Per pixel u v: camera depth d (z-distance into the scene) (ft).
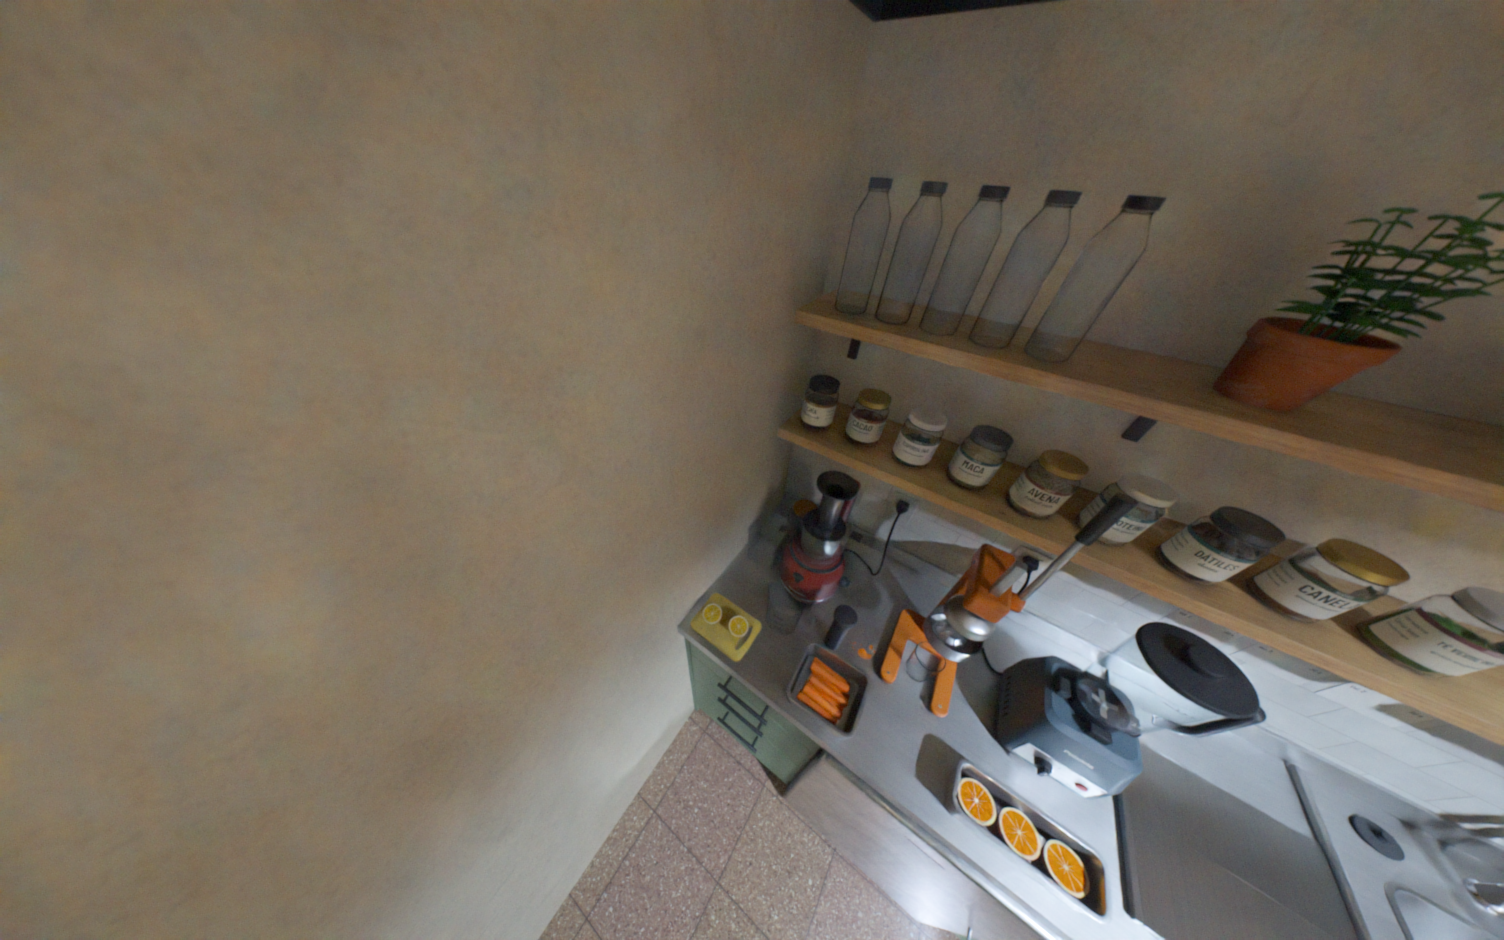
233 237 0.656
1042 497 2.237
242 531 0.815
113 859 0.860
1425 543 1.864
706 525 2.954
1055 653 3.303
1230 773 2.682
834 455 2.851
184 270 0.630
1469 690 1.651
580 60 0.976
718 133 1.451
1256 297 1.765
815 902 3.989
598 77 1.027
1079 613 3.128
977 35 1.833
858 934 3.836
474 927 2.487
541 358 1.226
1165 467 2.303
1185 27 1.513
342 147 0.714
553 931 3.765
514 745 2.005
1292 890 2.231
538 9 0.866
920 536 3.680
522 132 0.936
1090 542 1.935
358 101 0.707
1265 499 2.118
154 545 0.723
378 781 1.377
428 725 1.463
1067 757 2.394
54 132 0.508
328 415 0.853
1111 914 2.007
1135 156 1.752
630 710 3.241
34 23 0.473
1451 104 1.306
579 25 0.943
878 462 2.740
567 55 0.948
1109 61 1.657
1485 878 2.323
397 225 0.820
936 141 2.121
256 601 0.883
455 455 1.125
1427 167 1.385
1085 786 2.408
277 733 1.034
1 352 0.537
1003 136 1.962
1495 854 2.320
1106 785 2.316
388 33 0.704
